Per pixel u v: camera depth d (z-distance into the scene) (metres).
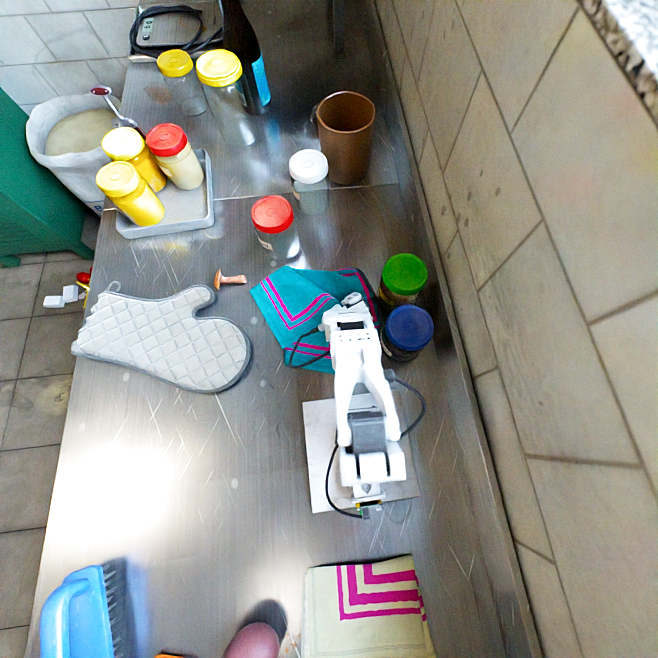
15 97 1.362
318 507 0.468
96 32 1.191
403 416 0.513
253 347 0.570
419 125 0.568
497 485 0.414
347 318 0.406
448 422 0.526
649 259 0.193
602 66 0.209
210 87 0.805
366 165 0.672
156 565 0.457
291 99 0.791
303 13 0.914
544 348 0.298
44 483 1.282
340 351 0.342
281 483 0.494
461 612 0.440
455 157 0.438
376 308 0.572
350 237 0.651
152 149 0.592
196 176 0.666
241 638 0.394
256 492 0.490
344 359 0.334
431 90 0.496
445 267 0.520
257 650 0.382
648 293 0.196
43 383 1.420
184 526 0.474
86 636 0.402
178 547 0.465
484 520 0.442
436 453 0.510
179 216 0.664
